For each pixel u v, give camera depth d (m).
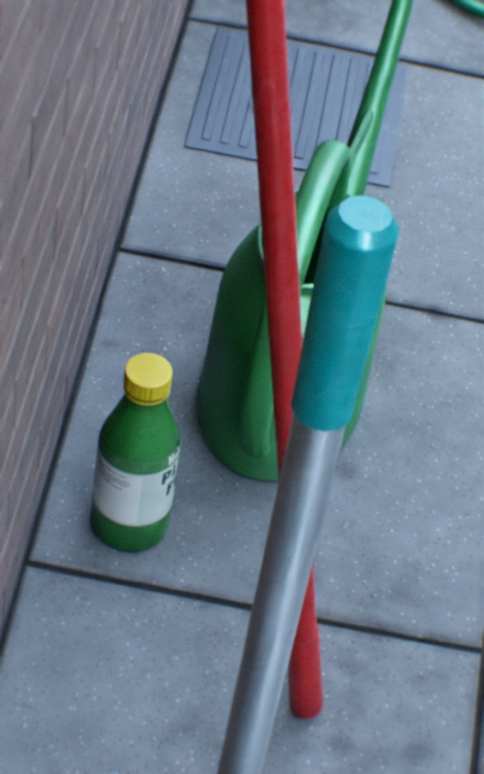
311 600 1.487
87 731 1.567
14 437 1.456
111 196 1.828
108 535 1.683
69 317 1.670
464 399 1.869
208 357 1.756
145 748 1.563
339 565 1.714
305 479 0.816
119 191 1.889
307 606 1.488
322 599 1.687
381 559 1.724
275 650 0.902
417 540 1.744
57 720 1.571
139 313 1.895
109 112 1.661
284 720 1.597
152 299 1.911
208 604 1.669
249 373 1.620
